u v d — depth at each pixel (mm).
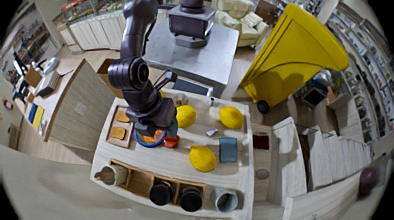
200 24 473
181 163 385
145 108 192
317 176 389
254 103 1600
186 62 540
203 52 580
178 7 477
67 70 516
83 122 687
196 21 464
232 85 1686
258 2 2628
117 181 265
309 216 113
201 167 328
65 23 1018
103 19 1132
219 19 1680
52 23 1164
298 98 1698
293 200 133
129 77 137
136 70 142
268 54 1025
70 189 175
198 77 534
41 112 370
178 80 1335
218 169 386
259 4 2657
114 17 1133
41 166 146
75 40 1436
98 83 788
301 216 116
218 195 286
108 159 359
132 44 138
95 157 353
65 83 474
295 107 1662
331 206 110
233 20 1482
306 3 1796
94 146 837
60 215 69
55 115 417
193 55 564
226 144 412
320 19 1842
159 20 1223
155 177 341
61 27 1017
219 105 483
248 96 1637
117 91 402
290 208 129
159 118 206
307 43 608
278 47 888
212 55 576
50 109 397
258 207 377
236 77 1757
